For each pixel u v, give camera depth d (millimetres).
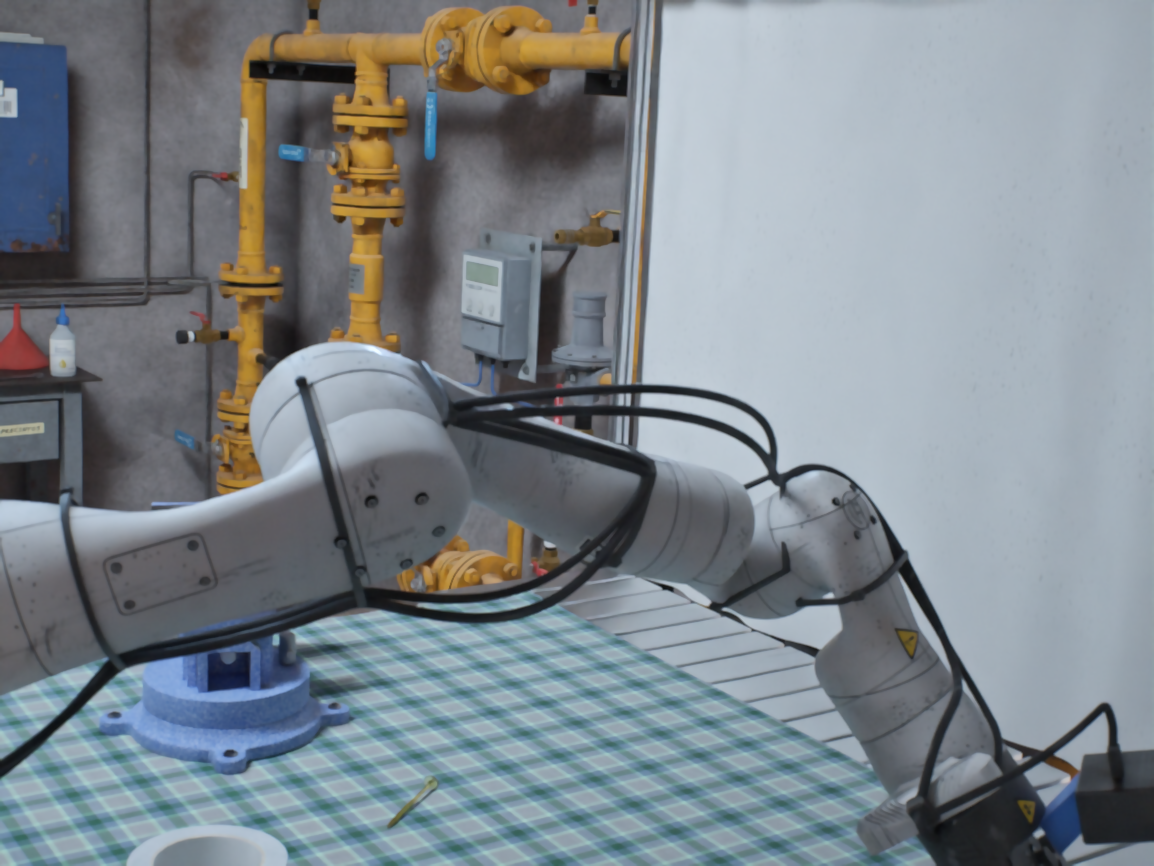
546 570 2834
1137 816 903
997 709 1613
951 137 1609
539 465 858
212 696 1456
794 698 1686
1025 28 1523
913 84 1656
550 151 3191
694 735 1568
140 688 1613
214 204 4002
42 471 3821
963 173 1596
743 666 1774
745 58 1864
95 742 1476
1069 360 1507
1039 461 1546
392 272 3749
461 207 3479
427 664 1724
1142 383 1445
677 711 1628
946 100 1616
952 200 1611
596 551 877
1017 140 1543
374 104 3222
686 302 1987
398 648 1769
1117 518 1480
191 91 3912
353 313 3324
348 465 735
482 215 3412
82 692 780
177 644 783
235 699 1452
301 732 1490
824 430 1802
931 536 1664
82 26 3732
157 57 3848
